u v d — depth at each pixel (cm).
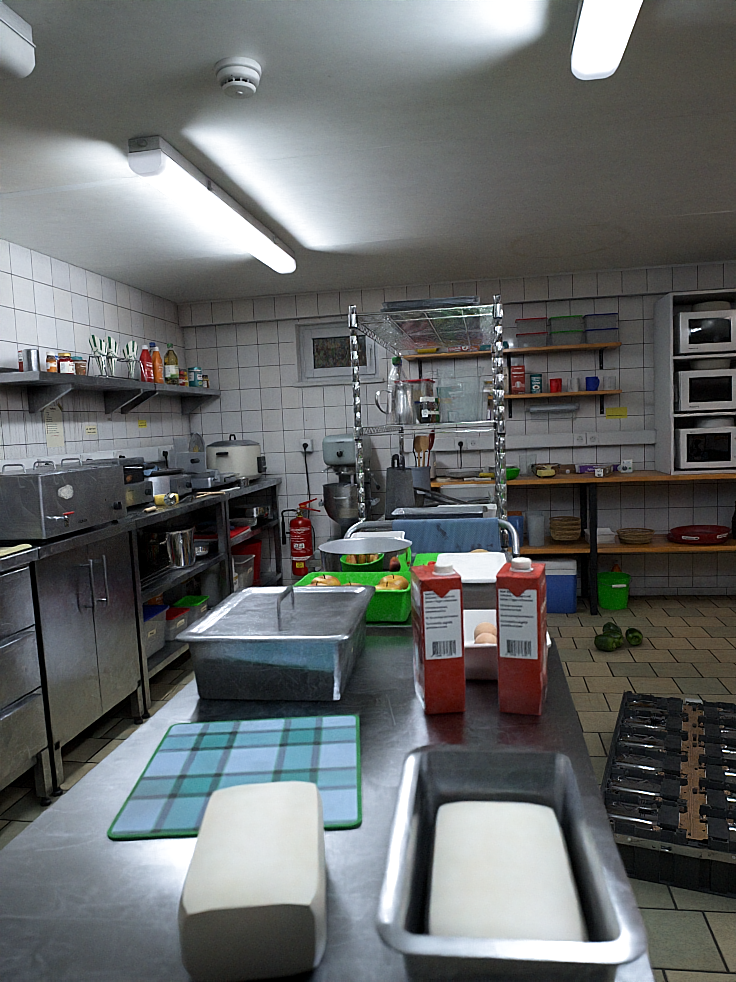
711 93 201.9
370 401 492.6
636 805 197.5
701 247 397.8
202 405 513.9
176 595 425.6
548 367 469.8
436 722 92.9
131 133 213.1
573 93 199.6
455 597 94.1
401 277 449.2
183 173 231.7
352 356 226.2
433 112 208.8
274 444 507.8
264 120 209.0
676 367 456.1
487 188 281.2
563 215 323.7
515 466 464.8
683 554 467.9
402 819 53.0
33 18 150.4
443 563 96.9
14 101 187.9
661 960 156.8
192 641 101.0
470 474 455.7
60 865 64.8
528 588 92.0
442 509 247.4
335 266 409.4
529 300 459.6
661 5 156.4
